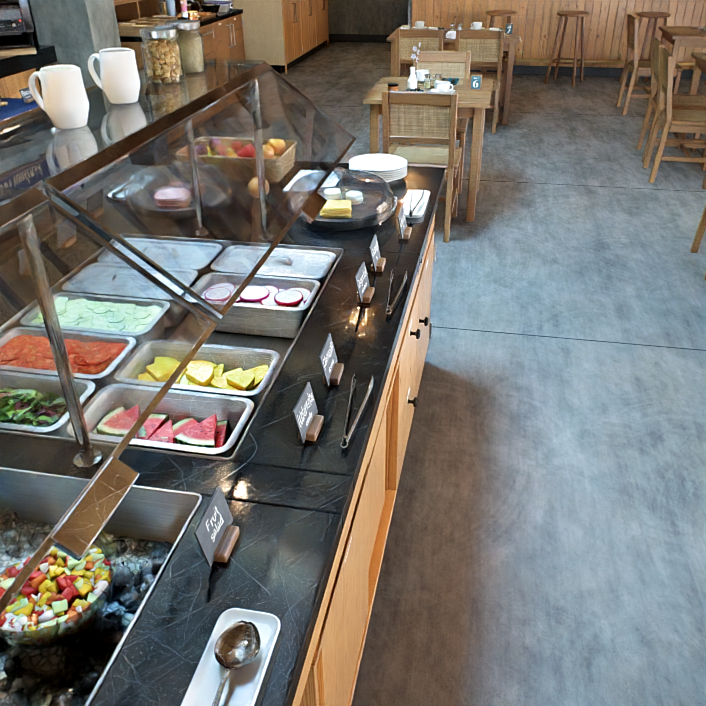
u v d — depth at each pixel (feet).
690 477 8.010
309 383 4.228
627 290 12.084
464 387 9.601
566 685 5.840
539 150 19.547
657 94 17.639
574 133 21.087
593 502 7.679
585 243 13.866
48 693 3.201
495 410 9.142
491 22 27.264
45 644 3.185
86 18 16.670
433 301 11.793
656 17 25.493
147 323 5.467
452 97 12.405
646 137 20.627
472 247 13.742
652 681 5.865
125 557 3.880
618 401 9.291
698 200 15.943
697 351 10.353
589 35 28.077
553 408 9.169
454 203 14.986
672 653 6.087
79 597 3.283
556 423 8.894
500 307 11.589
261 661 2.883
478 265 13.017
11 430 4.374
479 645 6.171
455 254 13.459
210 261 6.407
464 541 7.210
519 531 7.322
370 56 33.667
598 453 8.385
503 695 5.769
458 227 14.651
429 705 5.701
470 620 6.393
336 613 4.393
